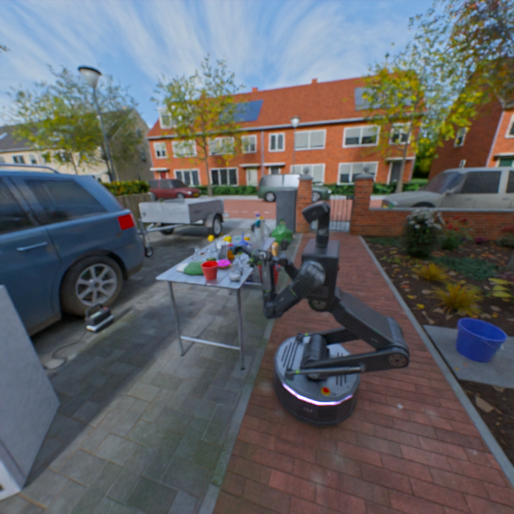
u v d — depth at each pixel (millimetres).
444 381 1477
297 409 1192
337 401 1113
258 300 2507
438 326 2008
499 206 5724
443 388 1428
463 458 1075
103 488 1003
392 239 4682
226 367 1629
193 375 1569
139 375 1581
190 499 962
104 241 2286
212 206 5172
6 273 1568
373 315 1142
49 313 1865
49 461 1106
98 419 1295
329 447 1133
